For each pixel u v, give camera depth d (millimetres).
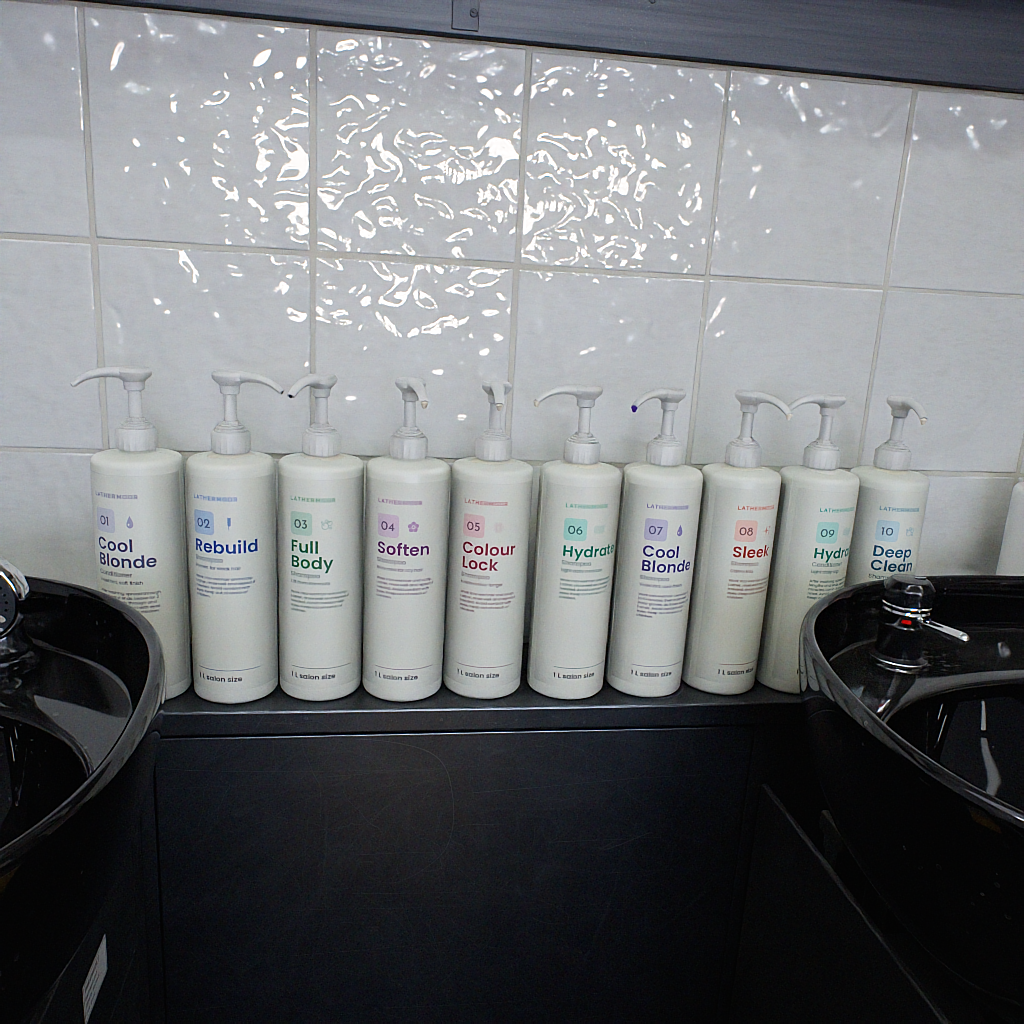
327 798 873
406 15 838
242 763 851
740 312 967
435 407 945
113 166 844
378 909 913
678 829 941
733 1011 995
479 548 843
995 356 1022
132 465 778
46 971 483
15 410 886
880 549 914
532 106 884
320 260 892
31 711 635
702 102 906
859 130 936
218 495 792
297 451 935
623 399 972
